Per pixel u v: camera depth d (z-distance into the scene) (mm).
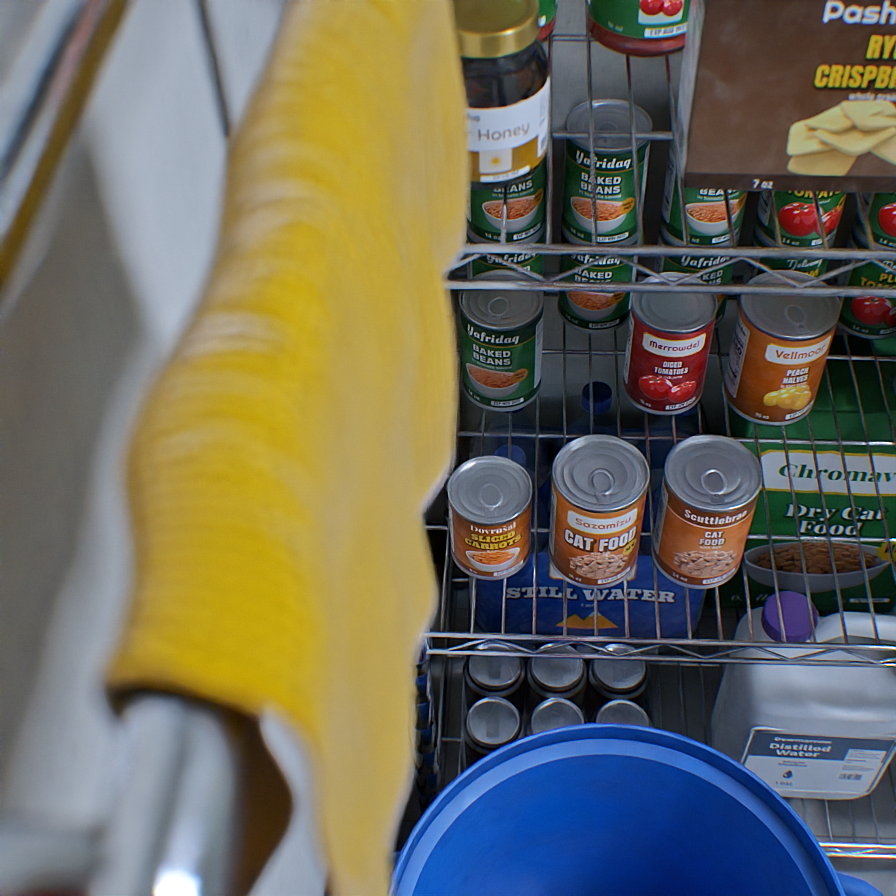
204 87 608
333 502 199
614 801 1146
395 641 265
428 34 312
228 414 183
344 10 260
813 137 646
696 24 621
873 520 1294
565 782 1116
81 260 447
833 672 1167
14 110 246
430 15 310
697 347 1052
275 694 155
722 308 1170
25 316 398
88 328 456
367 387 230
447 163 362
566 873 1263
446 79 342
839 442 1087
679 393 1092
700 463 940
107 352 478
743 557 1010
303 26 249
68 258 434
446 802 1045
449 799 1047
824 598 1421
